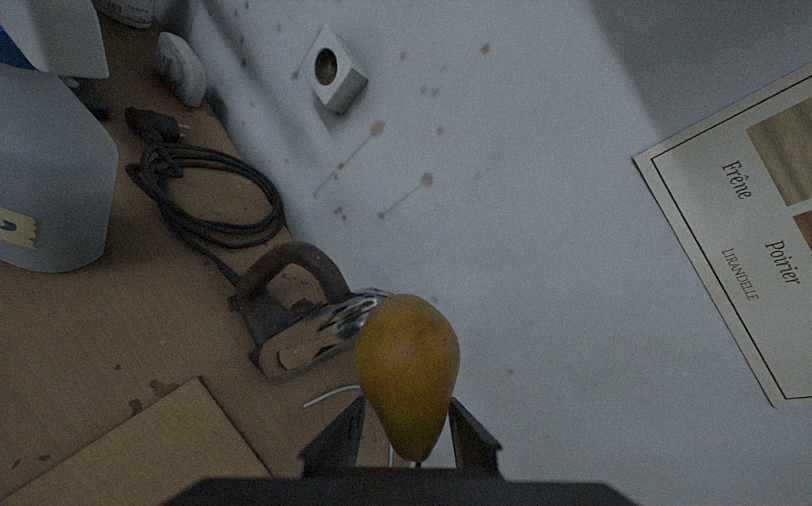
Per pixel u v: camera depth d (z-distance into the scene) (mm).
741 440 250
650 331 256
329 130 356
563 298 284
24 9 92
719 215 209
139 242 265
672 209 221
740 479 260
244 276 273
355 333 230
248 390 281
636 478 309
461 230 313
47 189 145
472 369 370
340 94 302
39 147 130
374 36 290
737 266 214
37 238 173
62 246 188
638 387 277
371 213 366
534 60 233
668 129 208
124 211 267
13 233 166
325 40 280
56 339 197
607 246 251
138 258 259
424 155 306
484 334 343
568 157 243
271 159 425
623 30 203
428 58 272
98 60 116
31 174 134
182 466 215
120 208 266
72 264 212
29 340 188
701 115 198
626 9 199
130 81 336
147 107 338
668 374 261
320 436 71
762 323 217
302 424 308
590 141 232
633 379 277
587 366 295
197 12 400
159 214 291
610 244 249
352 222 387
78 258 210
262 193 424
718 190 205
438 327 122
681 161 209
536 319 305
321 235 426
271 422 284
